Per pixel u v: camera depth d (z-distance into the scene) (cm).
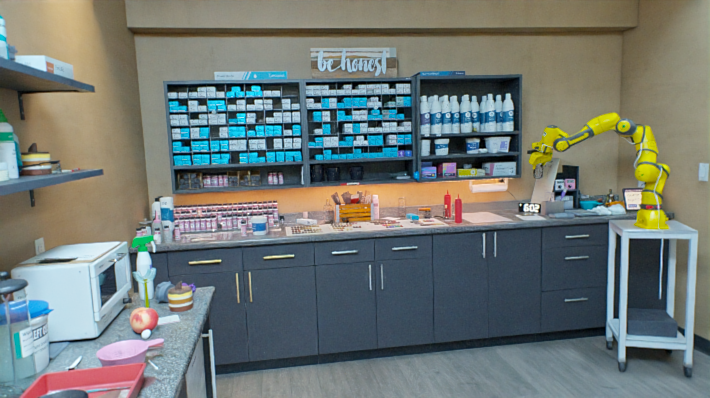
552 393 304.2
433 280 351.5
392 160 396.7
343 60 358.5
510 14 381.2
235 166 354.9
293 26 357.5
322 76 358.6
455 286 354.6
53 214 212.2
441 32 391.2
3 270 171.9
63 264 163.0
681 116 360.9
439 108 368.7
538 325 368.4
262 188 359.6
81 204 243.0
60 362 149.9
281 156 361.9
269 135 358.8
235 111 367.5
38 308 144.3
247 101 374.1
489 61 400.5
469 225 348.5
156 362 147.2
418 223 358.2
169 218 332.9
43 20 213.9
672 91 367.7
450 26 375.2
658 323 325.2
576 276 368.5
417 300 351.4
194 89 367.2
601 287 372.8
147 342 147.4
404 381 324.5
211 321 330.4
